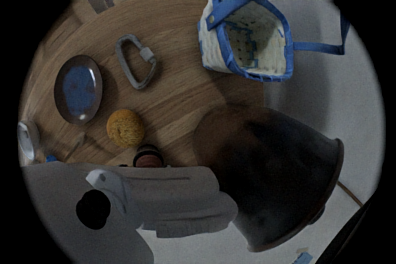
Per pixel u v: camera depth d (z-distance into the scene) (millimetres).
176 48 154
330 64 112
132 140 160
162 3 92
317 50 77
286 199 66
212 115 215
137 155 176
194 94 213
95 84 108
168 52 152
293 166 76
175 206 57
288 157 84
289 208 59
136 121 161
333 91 144
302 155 76
